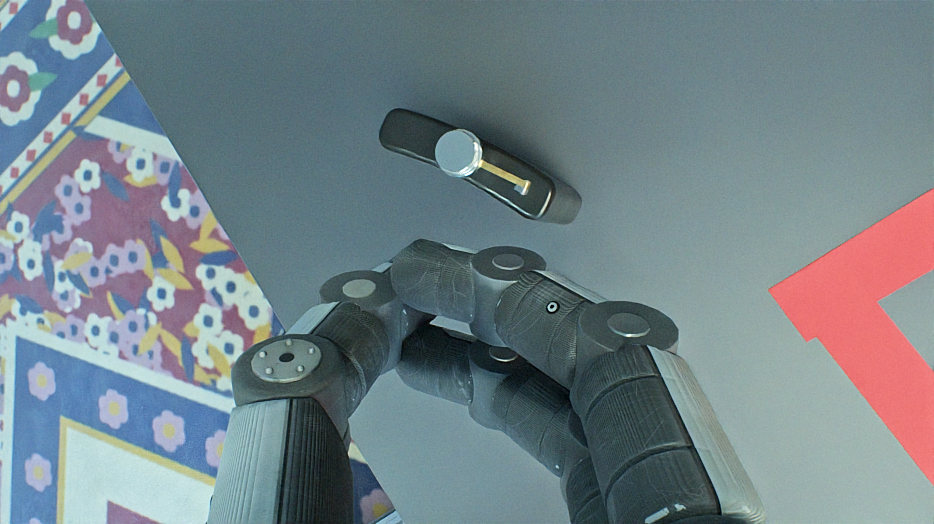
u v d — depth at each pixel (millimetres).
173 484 1398
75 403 1477
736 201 375
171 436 1397
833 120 359
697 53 380
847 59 356
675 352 152
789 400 369
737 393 377
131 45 504
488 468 425
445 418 433
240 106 476
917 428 350
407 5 434
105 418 1451
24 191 1508
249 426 145
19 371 1527
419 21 432
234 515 123
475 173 319
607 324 156
